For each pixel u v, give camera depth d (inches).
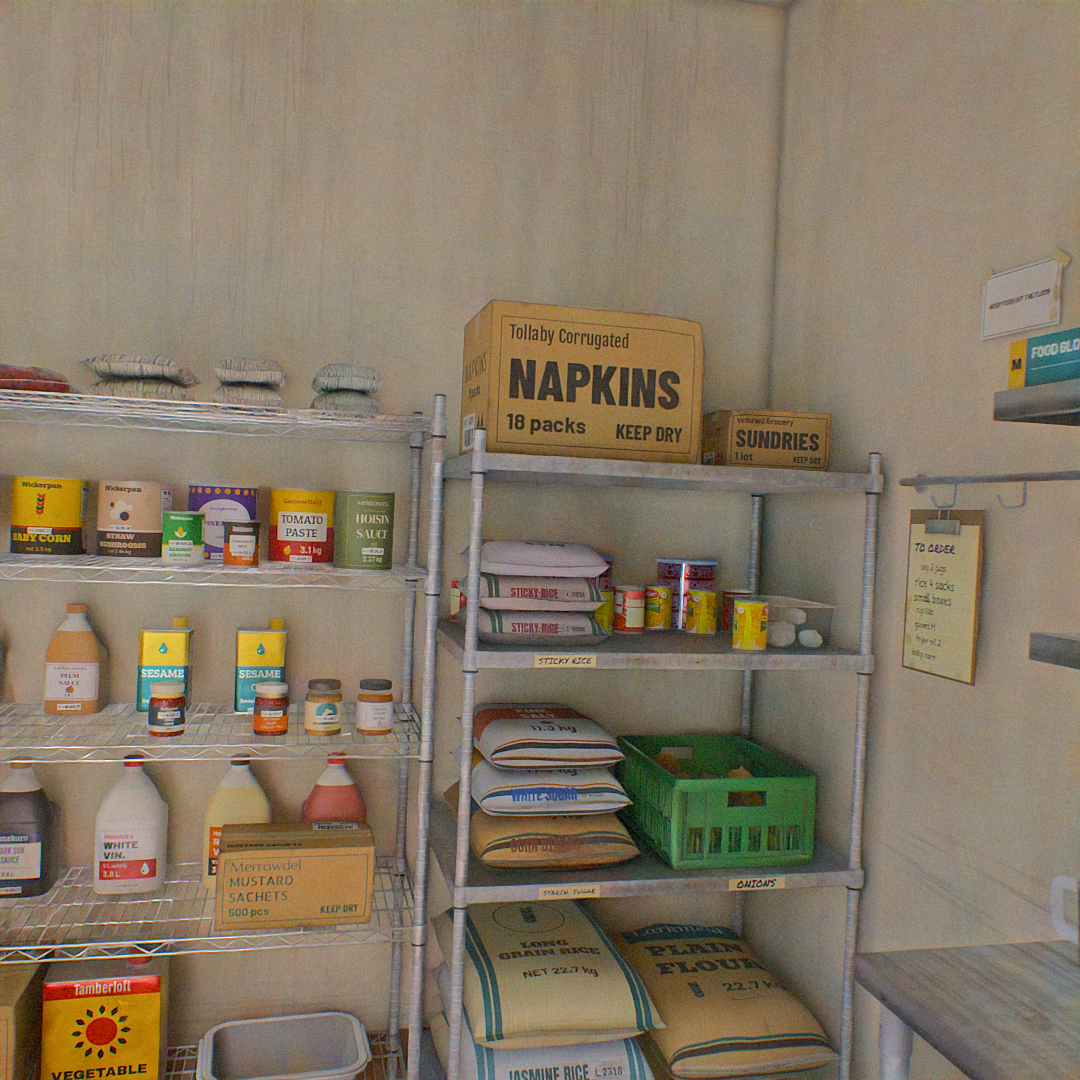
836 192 99.64
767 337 112.51
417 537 102.62
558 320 87.64
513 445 87.01
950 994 53.60
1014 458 73.37
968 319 79.05
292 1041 96.36
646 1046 95.24
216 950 82.73
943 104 83.20
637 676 110.25
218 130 98.64
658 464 83.47
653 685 110.70
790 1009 89.63
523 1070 82.89
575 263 107.24
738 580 112.62
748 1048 86.64
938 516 76.84
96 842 90.49
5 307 94.81
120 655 98.07
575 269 107.26
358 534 86.29
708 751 105.21
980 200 78.16
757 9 111.05
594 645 87.21
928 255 84.46
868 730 90.64
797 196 107.61
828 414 91.49
